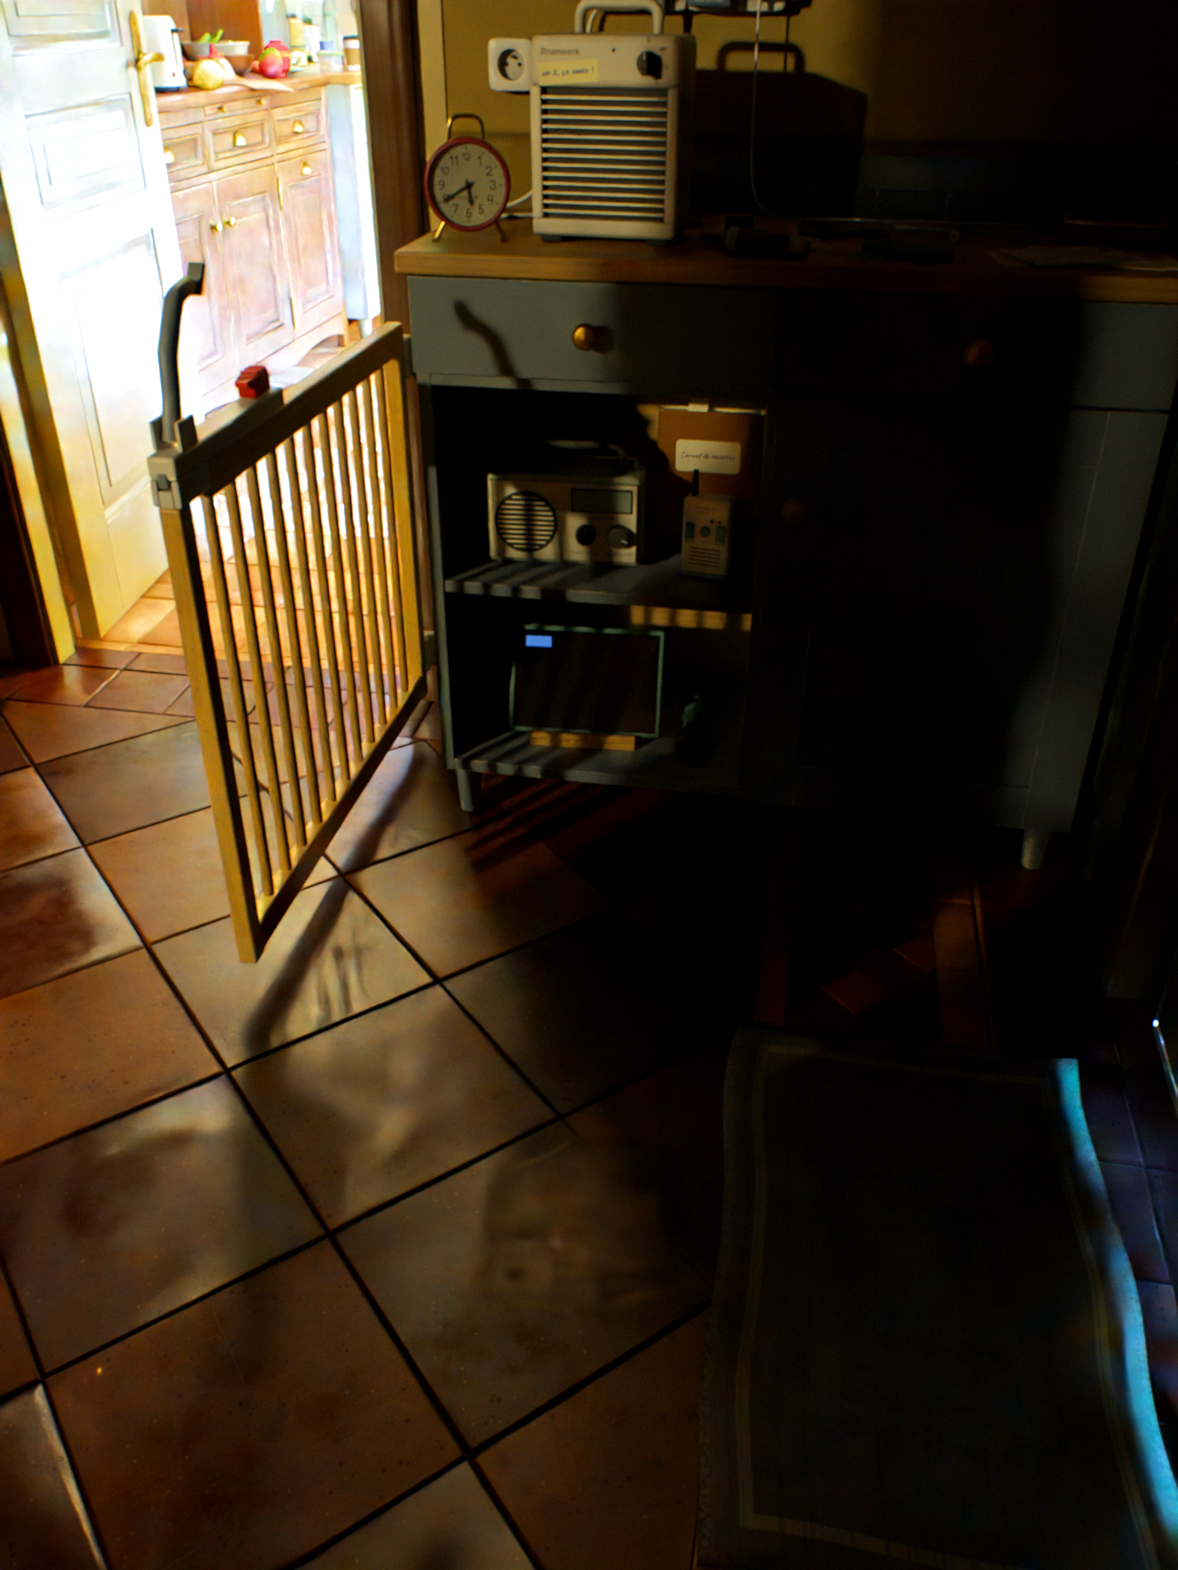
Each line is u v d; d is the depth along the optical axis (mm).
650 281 1587
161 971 1765
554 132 1623
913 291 1539
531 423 2108
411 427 2160
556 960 1781
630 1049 1632
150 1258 1360
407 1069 1600
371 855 1996
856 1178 1447
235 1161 1474
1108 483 1624
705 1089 1573
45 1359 1259
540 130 1616
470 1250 1370
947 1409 1211
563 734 2062
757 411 1891
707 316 1606
